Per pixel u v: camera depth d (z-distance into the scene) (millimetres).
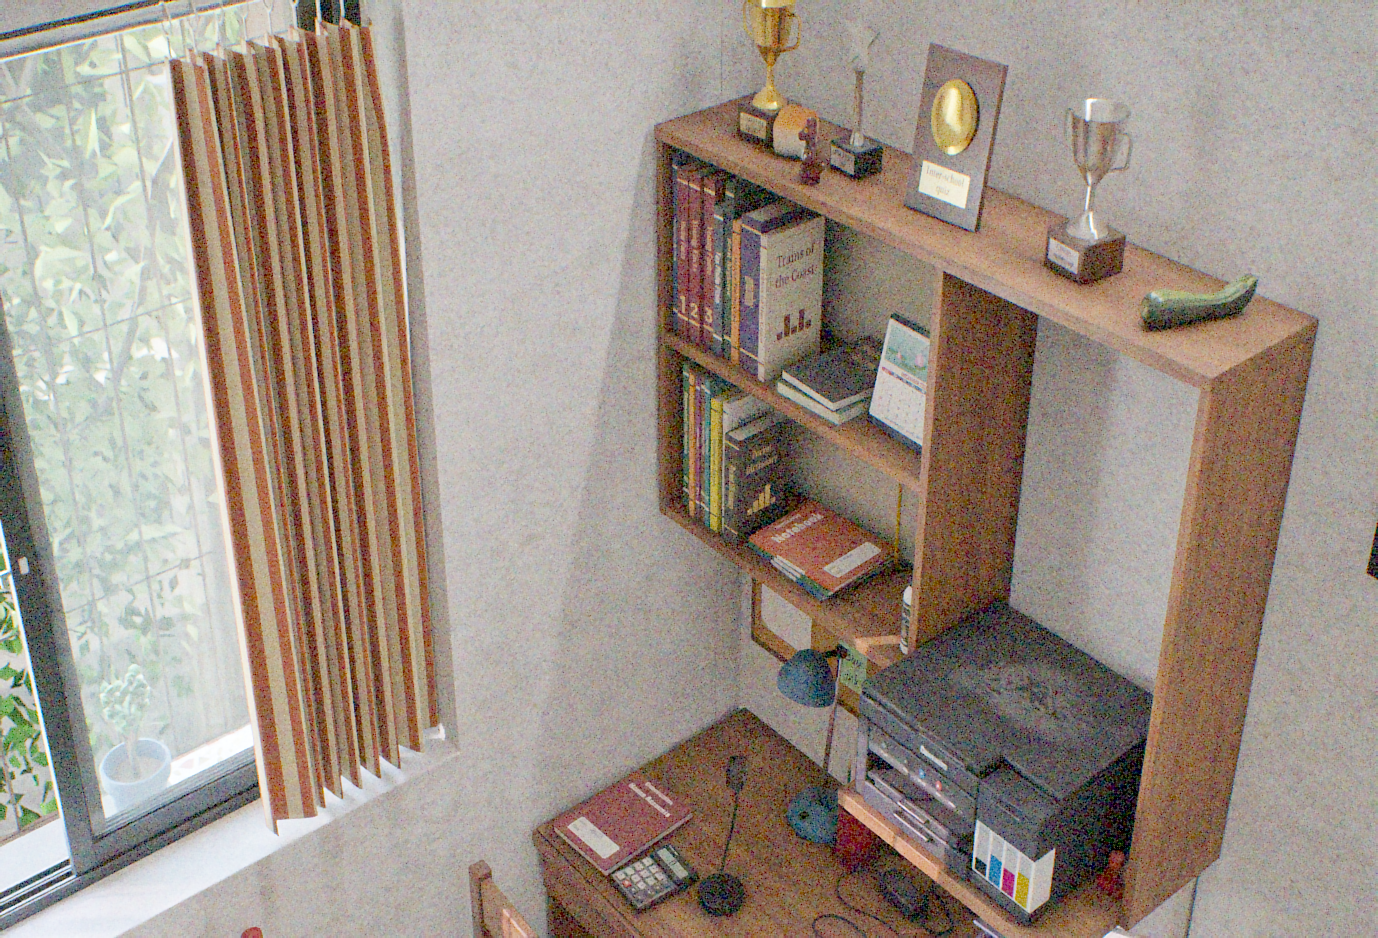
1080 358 2510
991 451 2595
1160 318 2133
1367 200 2068
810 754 3374
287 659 2734
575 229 2794
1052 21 2372
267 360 2515
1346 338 2146
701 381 2942
